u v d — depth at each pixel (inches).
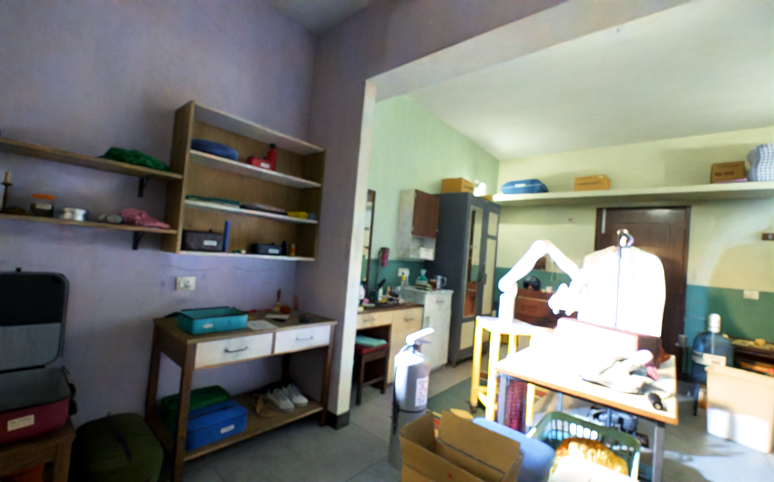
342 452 78.75
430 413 44.14
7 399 56.39
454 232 150.03
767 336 139.80
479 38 70.39
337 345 90.37
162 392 79.37
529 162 209.51
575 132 167.18
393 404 74.44
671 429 105.14
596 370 52.85
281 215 89.43
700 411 121.55
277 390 88.79
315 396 94.69
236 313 77.65
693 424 110.13
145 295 75.97
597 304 96.95
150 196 75.88
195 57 81.63
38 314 62.63
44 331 60.21
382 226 136.42
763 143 144.83
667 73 112.51
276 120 98.68
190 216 82.03
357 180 90.52
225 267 89.28
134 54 72.57
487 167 208.89
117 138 70.99
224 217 88.21
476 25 70.11
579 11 60.75
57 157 59.90
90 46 67.15
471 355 155.92
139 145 73.93
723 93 121.60
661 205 165.72
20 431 46.36
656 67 109.78
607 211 180.30
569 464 46.43
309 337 84.52
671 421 44.23
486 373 142.88
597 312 96.73
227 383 91.03
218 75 85.85
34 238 62.42
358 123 91.83
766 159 131.38
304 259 95.60
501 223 218.23
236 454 74.71
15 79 59.80
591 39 99.11
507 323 98.28
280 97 99.34
